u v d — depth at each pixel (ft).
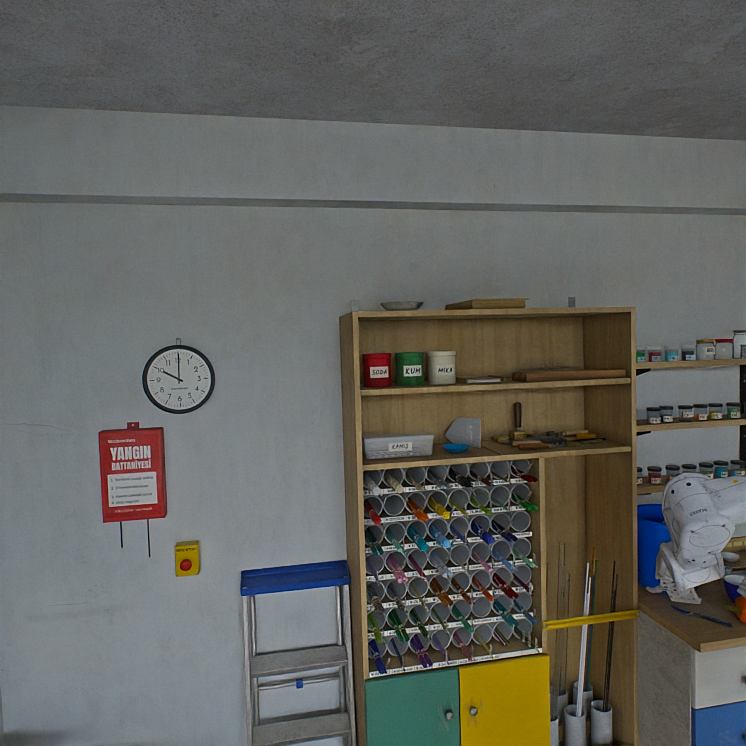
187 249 6.626
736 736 6.001
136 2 4.189
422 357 6.443
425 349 7.152
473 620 6.558
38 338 6.356
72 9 4.252
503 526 6.723
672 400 7.960
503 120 6.647
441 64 5.260
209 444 6.762
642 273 7.790
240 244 6.739
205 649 6.849
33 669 6.483
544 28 4.699
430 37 4.787
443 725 6.248
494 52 5.068
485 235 7.328
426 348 7.154
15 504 6.378
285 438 6.934
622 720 7.025
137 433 6.426
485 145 6.886
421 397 7.166
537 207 7.223
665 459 7.976
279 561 6.980
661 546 4.938
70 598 6.530
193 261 6.644
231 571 6.872
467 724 6.303
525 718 6.438
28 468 6.389
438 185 6.792
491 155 6.906
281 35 4.690
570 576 7.673
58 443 6.439
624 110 6.455
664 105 6.347
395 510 6.481
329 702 7.173
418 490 6.367
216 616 6.858
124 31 4.565
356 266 7.019
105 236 6.448
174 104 5.955
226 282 6.726
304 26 4.568
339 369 7.029
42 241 6.324
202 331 6.695
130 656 6.683
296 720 6.796
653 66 5.418
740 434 8.175
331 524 7.087
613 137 7.212
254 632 6.831
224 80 5.452
